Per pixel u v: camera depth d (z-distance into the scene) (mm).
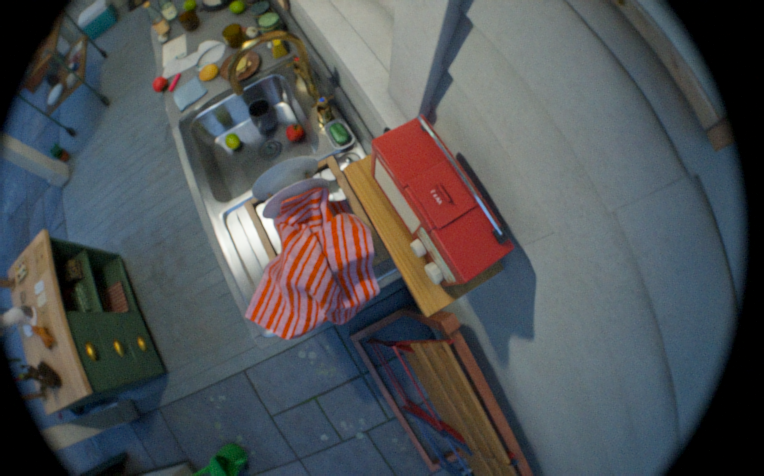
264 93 1085
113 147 1956
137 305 1761
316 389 1696
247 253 922
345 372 1715
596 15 148
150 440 1597
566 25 184
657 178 176
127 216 1861
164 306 1764
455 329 787
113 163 1931
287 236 811
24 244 1821
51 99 1593
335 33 603
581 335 372
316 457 1620
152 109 2003
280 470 1598
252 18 1078
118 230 1844
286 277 796
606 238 266
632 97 167
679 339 192
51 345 938
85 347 1064
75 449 1522
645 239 209
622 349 288
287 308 885
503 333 681
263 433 1642
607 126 203
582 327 365
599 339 337
